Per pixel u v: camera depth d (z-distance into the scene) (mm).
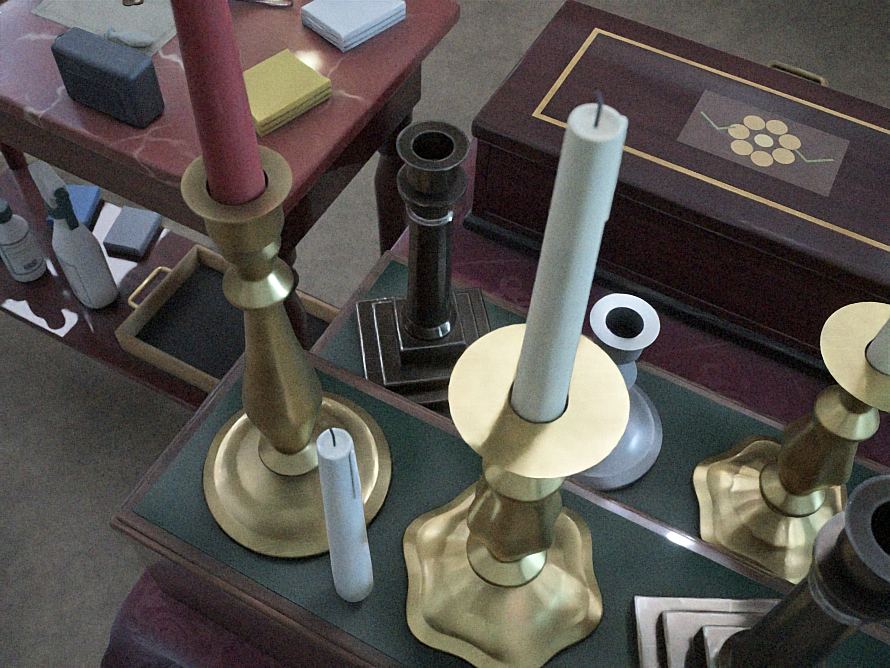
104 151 843
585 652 491
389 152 1085
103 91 825
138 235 1509
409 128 533
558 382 335
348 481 393
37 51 905
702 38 2242
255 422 467
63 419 1578
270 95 846
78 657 1348
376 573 513
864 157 716
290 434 474
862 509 314
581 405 359
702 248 713
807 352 739
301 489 514
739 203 684
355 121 862
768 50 2223
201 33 288
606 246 763
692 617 481
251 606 506
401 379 656
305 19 931
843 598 324
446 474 550
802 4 2338
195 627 612
